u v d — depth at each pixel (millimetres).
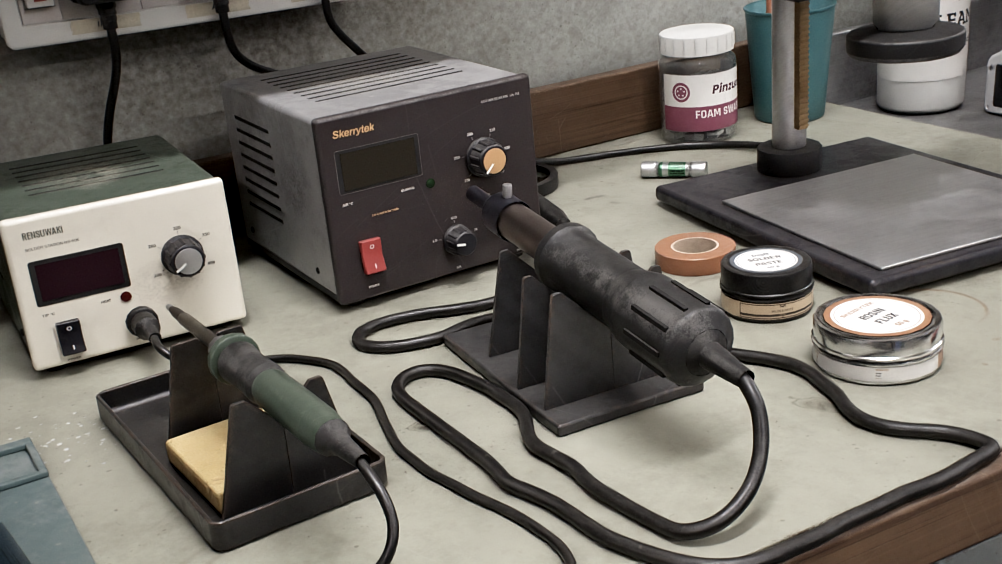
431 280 886
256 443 598
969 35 1363
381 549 580
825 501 586
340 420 551
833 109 1206
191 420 677
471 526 591
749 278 763
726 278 777
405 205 843
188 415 676
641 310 614
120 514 631
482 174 853
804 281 768
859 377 686
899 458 615
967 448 619
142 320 786
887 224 856
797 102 963
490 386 708
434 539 583
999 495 607
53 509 638
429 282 883
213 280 817
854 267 798
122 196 782
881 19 838
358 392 732
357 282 839
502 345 744
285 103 848
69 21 901
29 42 893
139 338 806
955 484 592
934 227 843
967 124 1190
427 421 681
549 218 950
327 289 857
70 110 955
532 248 711
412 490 625
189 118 998
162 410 727
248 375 603
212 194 801
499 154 851
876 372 681
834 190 931
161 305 806
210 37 990
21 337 855
